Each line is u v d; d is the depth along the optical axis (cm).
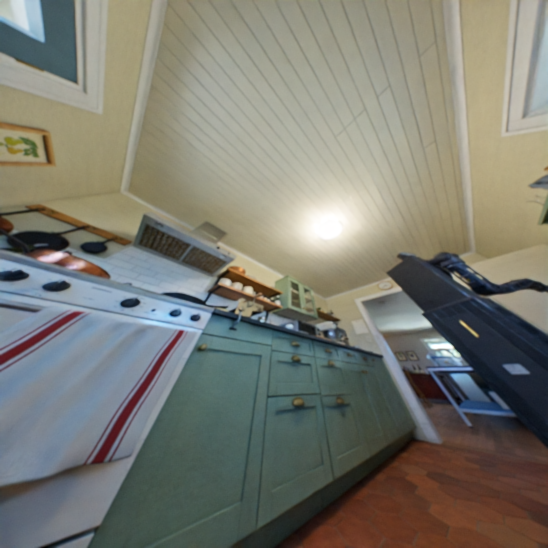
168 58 88.1
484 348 56.8
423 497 71.4
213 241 164.1
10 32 53.6
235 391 63.0
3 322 36.0
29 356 32.6
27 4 53.9
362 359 162.7
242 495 46.3
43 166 88.5
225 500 43.9
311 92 97.5
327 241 202.1
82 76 74.1
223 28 80.2
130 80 89.9
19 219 89.4
